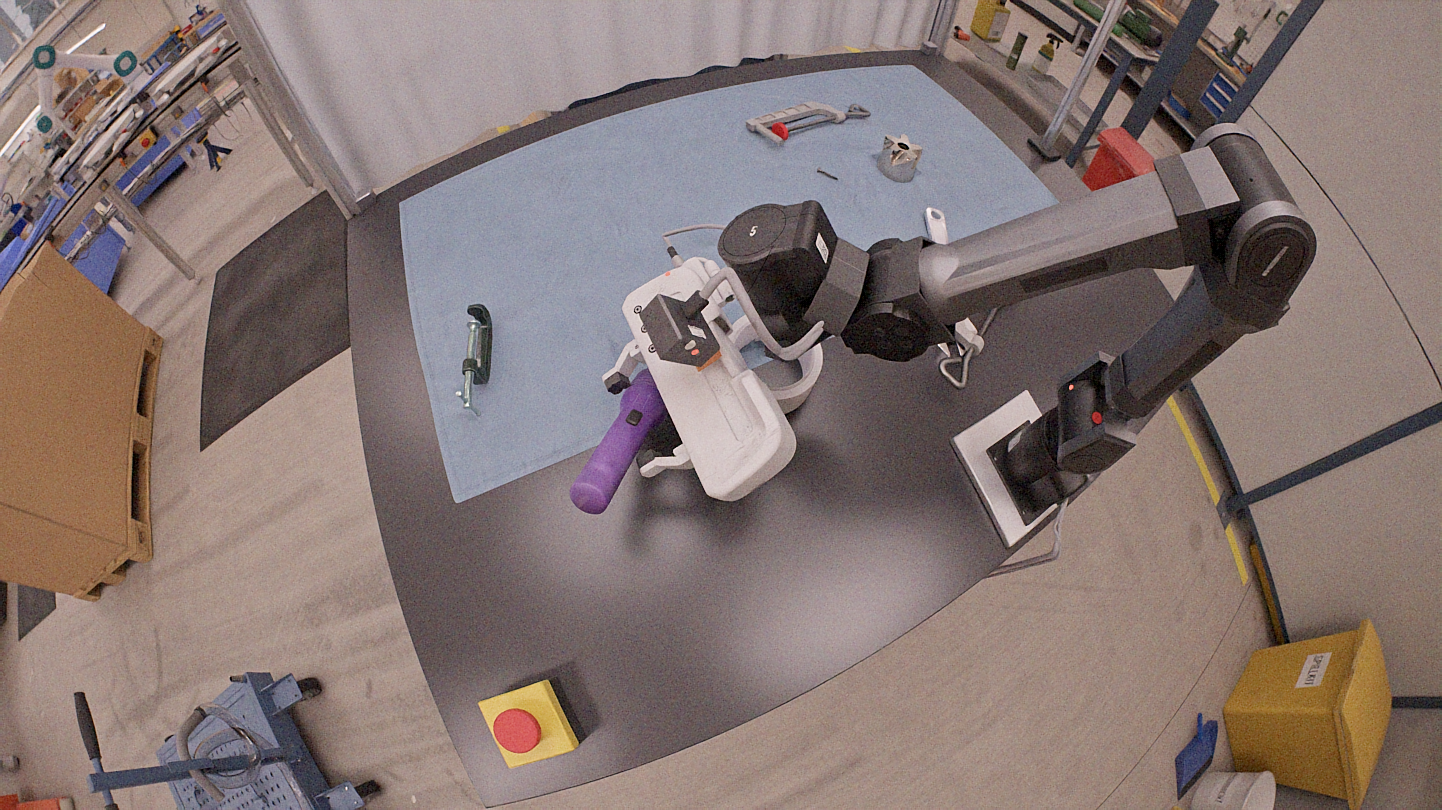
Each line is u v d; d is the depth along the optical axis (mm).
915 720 1008
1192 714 853
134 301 1694
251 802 695
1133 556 1115
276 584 1132
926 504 491
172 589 1082
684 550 481
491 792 380
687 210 643
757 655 440
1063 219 221
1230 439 1071
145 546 1094
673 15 664
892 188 664
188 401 1389
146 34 3038
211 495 1235
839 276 327
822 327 337
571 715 405
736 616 456
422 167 1778
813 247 308
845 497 497
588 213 646
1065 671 1009
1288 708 522
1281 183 97
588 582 470
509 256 622
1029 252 238
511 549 482
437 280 612
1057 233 223
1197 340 207
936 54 864
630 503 499
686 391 404
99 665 879
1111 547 1135
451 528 489
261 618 1085
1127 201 183
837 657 436
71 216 813
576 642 447
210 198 1969
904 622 446
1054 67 2330
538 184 674
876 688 1049
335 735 968
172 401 1393
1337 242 443
